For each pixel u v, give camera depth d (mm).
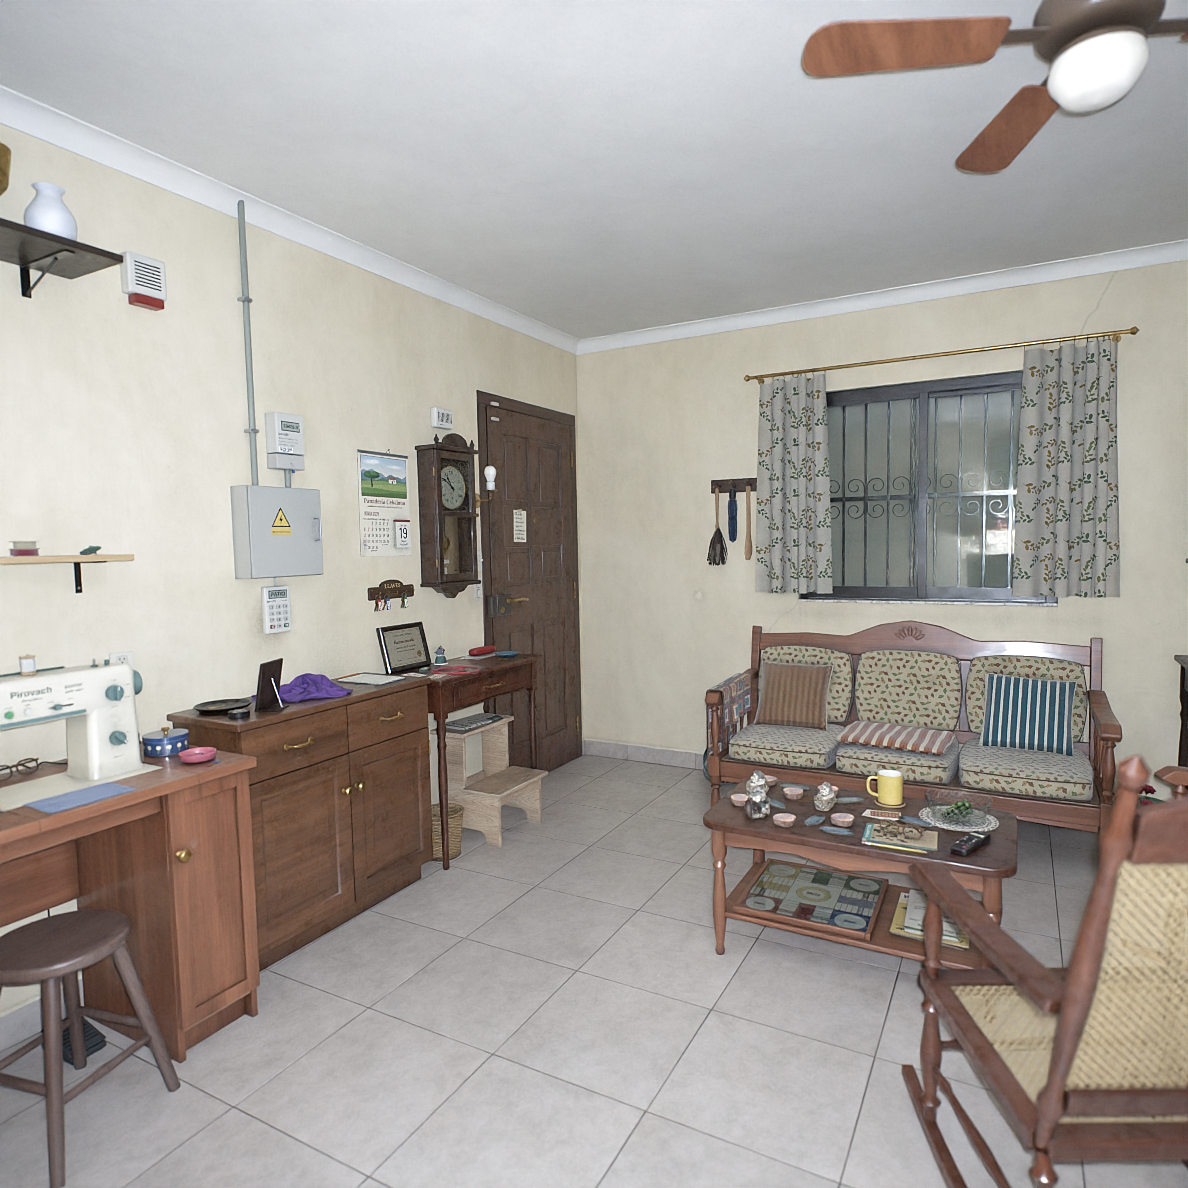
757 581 4200
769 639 4176
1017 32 1425
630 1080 1928
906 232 3084
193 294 2536
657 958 2488
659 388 4467
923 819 2427
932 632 3789
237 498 2650
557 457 4539
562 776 4442
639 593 4625
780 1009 2206
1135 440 3401
